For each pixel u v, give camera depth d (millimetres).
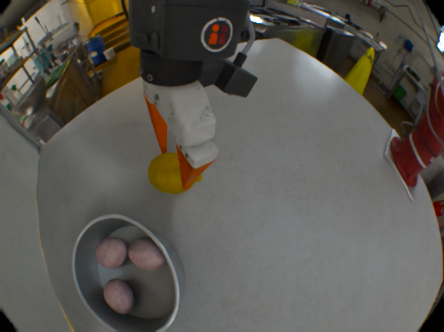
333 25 1042
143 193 310
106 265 197
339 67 1634
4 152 168
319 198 293
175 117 130
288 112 403
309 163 331
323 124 385
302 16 1027
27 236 186
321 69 536
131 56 2486
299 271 229
